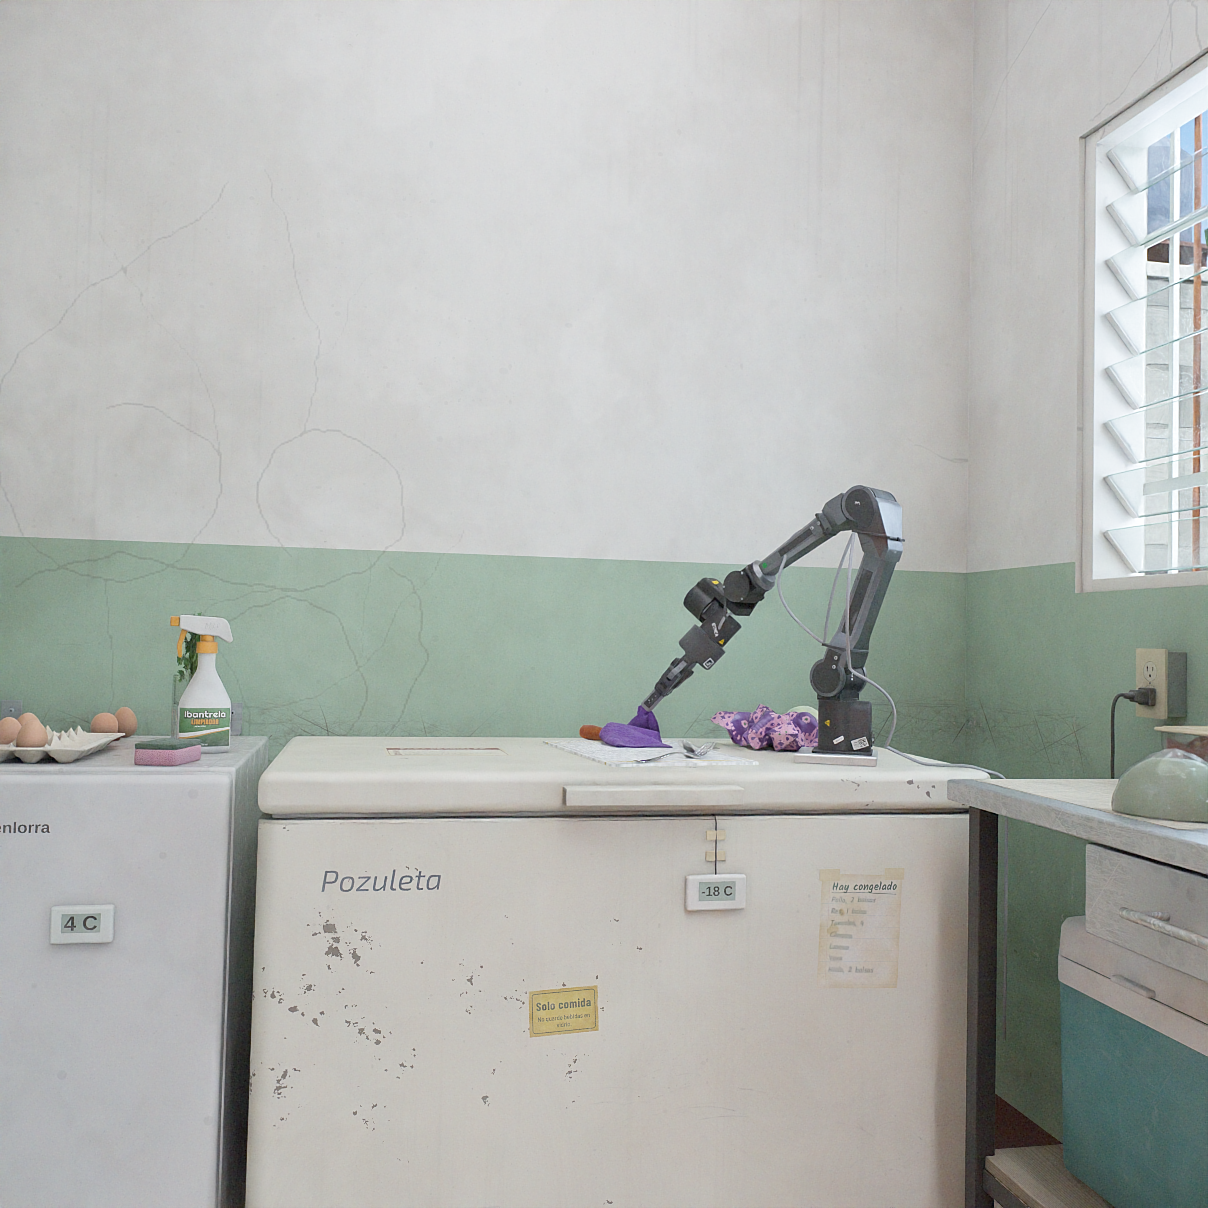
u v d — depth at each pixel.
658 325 2.387
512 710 2.300
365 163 2.274
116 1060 1.536
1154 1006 1.355
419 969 1.553
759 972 1.651
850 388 2.471
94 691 2.141
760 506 2.421
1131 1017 1.395
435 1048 1.554
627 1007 1.610
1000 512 2.385
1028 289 2.306
